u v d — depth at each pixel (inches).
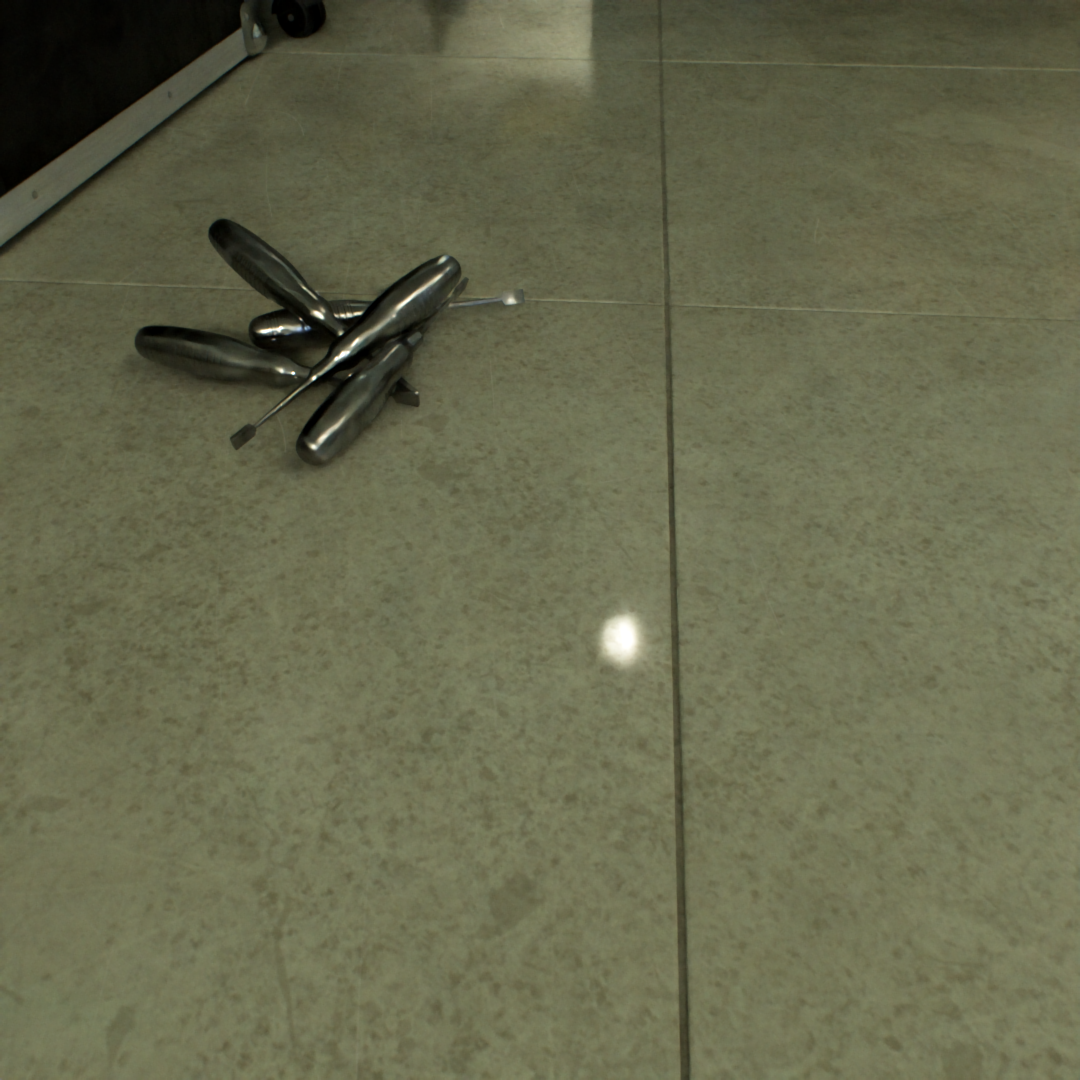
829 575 21.51
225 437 25.33
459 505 23.30
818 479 24.00
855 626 20.39
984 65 47.87
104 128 37.33
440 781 17.61
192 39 42.87
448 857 16.50
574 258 32.80
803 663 19.65
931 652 19.85
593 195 36.59
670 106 43.69
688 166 38.61
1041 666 19.58
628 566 21.73
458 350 28.46
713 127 41.75
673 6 55.90
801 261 32.59
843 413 26.07
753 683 19.27
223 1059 14.14
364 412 24.63
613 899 15.94
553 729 18.45
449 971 15.08
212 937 15.48
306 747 18.16
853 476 24.08
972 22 53.39
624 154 39.57
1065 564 21.75
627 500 23.42
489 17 54.34
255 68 47.79
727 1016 14.58
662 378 27.34
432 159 39.20
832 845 16.66
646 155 39.49
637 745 18.18
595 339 28.90
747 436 25.32
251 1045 14.28
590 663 19.65
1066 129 41.47
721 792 17.43
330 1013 14.62
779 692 19.10
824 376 27.40
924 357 28.12
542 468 24.34
